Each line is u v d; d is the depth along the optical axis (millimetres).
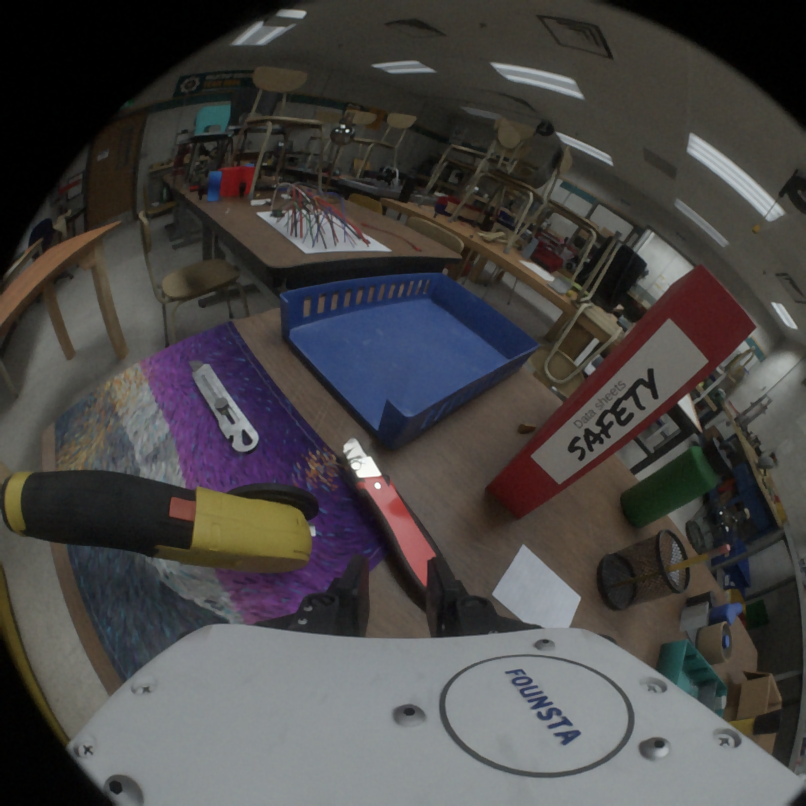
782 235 852
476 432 370
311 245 532
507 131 894
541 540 316
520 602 261
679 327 133
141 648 96
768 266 1598
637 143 1523
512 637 53
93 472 64
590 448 220
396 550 224
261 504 145
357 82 1788
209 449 212
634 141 1515
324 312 360
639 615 310
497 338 508
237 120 484
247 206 621
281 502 169
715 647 278
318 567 207
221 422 223
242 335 299
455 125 3818
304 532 165
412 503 277
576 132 2178
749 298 2865
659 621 318
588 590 302
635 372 168
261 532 136
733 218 1469
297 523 178
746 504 1835
